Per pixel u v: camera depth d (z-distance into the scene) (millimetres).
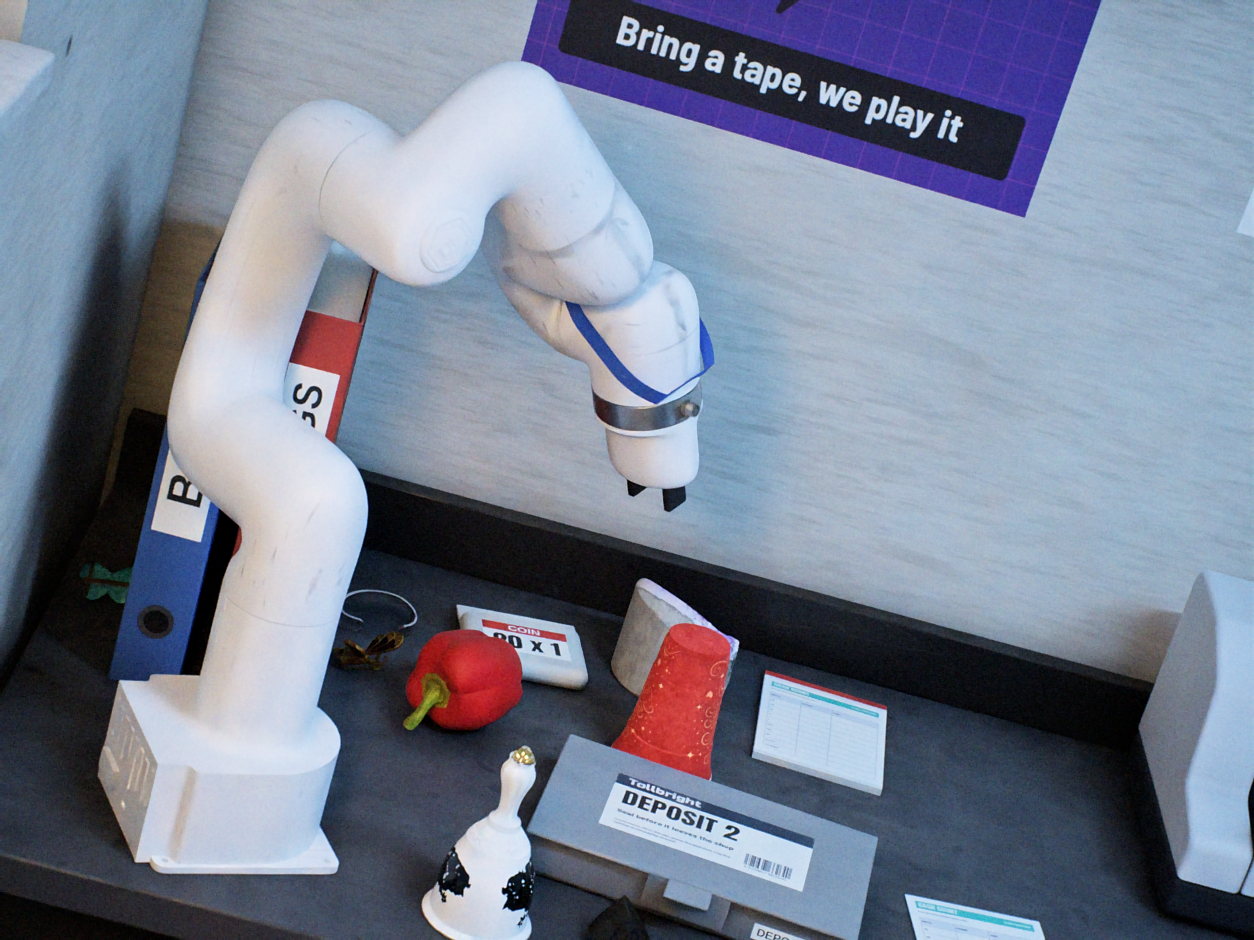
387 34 2247
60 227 1793
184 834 1864
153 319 2345
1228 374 2326
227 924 1852
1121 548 2388
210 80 2267
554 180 1811
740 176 2279
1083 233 2285
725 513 2390
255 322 1881
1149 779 2311
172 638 2063
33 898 1850
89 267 1970
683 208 2291
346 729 2106
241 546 1851
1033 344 2323
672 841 2011
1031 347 2324
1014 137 2257
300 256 1875
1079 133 2254
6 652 2073
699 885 1967
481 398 2360
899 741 2337
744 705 2319
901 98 2249
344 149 1800
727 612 2399
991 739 2387
